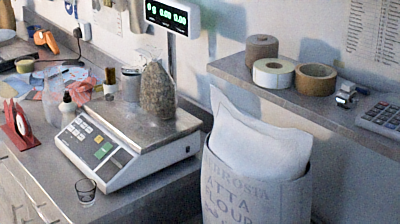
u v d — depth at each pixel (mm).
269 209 1237
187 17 1575
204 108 1799
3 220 2310
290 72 1253
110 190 1512
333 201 1427
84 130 1727
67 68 2413
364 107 1157
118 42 2238
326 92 1211
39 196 1736
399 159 998
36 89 2228
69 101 1800
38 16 2898
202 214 1617
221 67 1404
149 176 1606
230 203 1311
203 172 1417
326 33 1309
